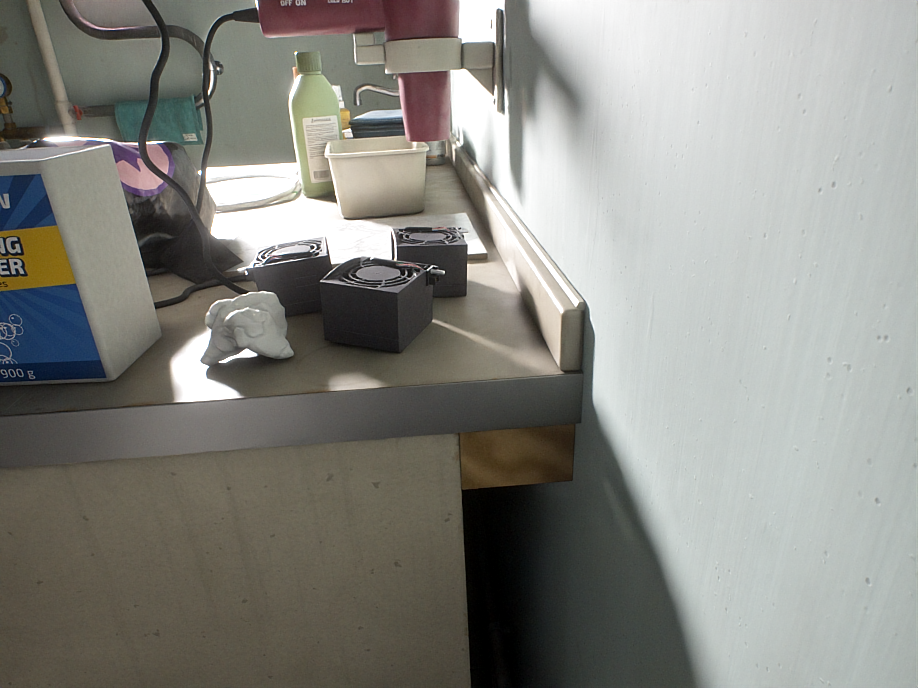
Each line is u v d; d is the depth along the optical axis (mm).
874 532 146
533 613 703
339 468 438
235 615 491
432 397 403
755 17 180
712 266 217
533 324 482
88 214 403
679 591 268
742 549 210
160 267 673
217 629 496
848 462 154
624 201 303
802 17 159
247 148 1953
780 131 172
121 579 468
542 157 482
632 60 279
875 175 138
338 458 434
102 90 1856
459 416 410
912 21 125
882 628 146
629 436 321
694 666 258
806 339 167
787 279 174
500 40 626
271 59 1851
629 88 285
